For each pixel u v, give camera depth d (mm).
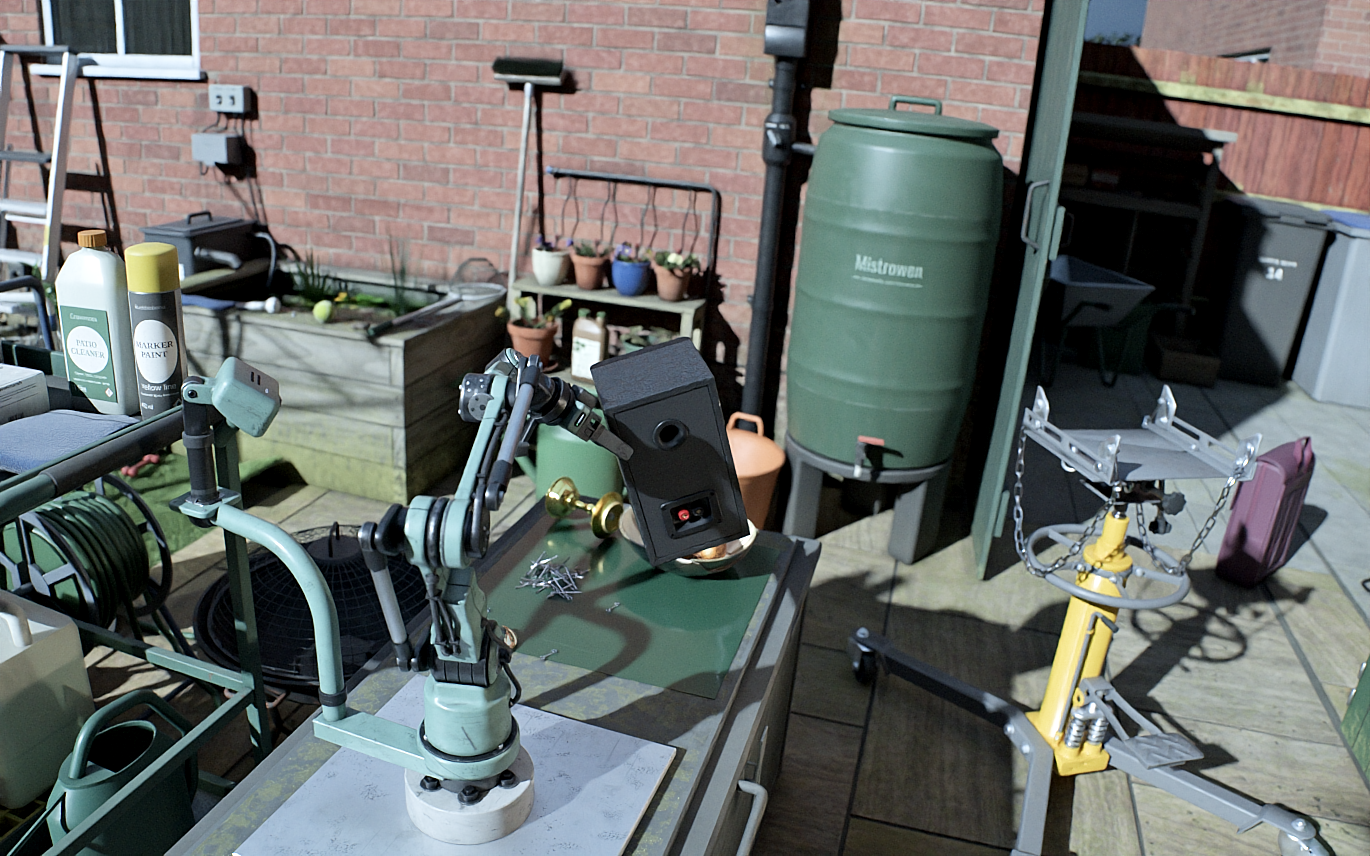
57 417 1168
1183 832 1873
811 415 2816
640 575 1615
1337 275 4872
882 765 2045
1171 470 1746
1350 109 5264
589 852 1010
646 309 3444
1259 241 4991
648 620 1485
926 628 2592
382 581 850
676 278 3192
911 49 2925
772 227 3128
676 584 1596
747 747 1247
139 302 1181
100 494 1957
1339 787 2018
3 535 1807
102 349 1223
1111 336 5179
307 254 3570
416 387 2981
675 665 1377
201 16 3572
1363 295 4780
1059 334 5692
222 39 3574
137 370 1222
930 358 2641
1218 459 1809
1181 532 3289
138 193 3920
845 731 2150
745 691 1359
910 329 2604
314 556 1771
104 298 1197
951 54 2897
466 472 900
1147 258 5800
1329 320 4928
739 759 1219
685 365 1230
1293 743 2168
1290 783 2028
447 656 943
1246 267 5058
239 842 984
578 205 3390
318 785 1063
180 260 3466
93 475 968
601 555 1669
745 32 3046
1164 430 1956
